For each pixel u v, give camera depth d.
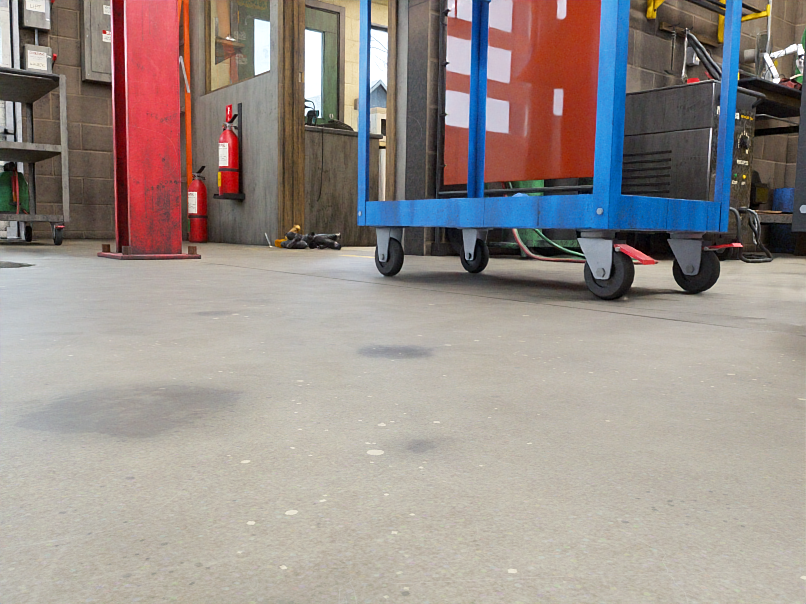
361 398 0.505
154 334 0.781
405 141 3.272
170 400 0.489
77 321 0.873
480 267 1.958
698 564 0.260
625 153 3.312
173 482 0.333
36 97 4.190
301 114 4.202
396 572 0.250
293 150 4.182
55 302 1.076
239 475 0.344
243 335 0.786
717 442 0.413
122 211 2.575
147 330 0.809
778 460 0.382
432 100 3.153
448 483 0.339
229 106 4.730
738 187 3.157
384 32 7.018
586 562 0.260
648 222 1.290
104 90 5.369
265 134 4.351
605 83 1.200
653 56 4.147
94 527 0.282
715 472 0.361
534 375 0.597
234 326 0.855
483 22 1.987
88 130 5.327
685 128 3.068
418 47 3.163
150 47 2.412
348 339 0.771
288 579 0.243
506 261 2.802
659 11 4.141
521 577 0.248
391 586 0.240
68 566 0.249
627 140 3.300
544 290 1.459
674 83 4.306
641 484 0.342
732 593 0.239
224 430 0.420
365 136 1.759
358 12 6.693
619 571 0.253
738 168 3.141
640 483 0.343
